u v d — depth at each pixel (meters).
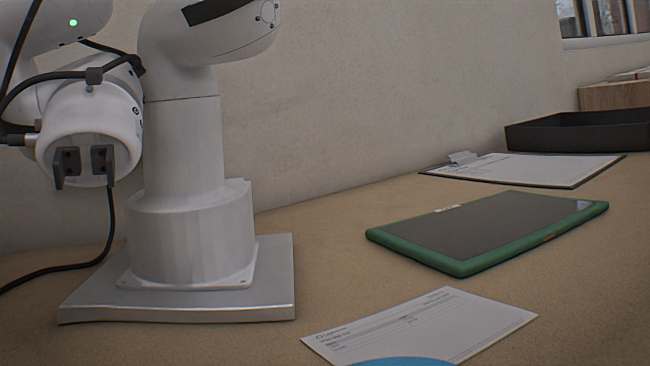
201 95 0.454
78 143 0.301
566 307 0.309
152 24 0.454
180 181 0.429
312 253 0.521
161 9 0.453
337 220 0.642
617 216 0.477
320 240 0.565
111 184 0.286
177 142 0.435
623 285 0.330
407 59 0.970
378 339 0.309
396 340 0.304
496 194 0.645
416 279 0.420
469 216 0.560
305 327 0.342
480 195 0.694
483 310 0.329
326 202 0.744
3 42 0.351
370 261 0.481
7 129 0.355
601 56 1.500
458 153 0.956
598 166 0.728
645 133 0.765
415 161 0.929
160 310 0.350
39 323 0.350
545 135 0.950
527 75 1.213
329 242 0.554
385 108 0.910
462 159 0.935
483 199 0.627
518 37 1.220
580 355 0.263
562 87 1.309
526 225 0.492
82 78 0.347
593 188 0.619
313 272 0.464
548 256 0.415
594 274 0.351
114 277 0.416
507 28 1.199
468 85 1.066
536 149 0.966
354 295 0.399
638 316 0.298
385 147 0.891
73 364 0.296
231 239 0.424
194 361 0.288
